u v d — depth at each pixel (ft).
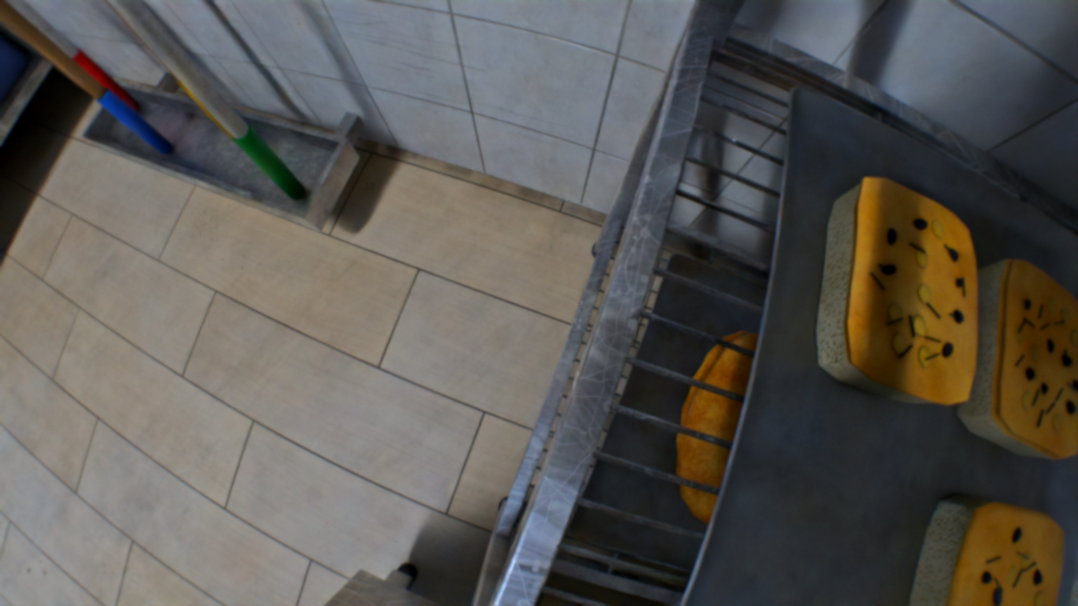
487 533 2.249
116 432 2.300
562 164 2.293
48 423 2.279
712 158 1.749
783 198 0.690
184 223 2.652
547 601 2.159
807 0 0.904
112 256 2.591
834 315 0.646
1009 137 0.918
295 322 2.503
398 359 2.465
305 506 2.252
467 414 2.402
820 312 0.692
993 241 0.745
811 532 0.614
